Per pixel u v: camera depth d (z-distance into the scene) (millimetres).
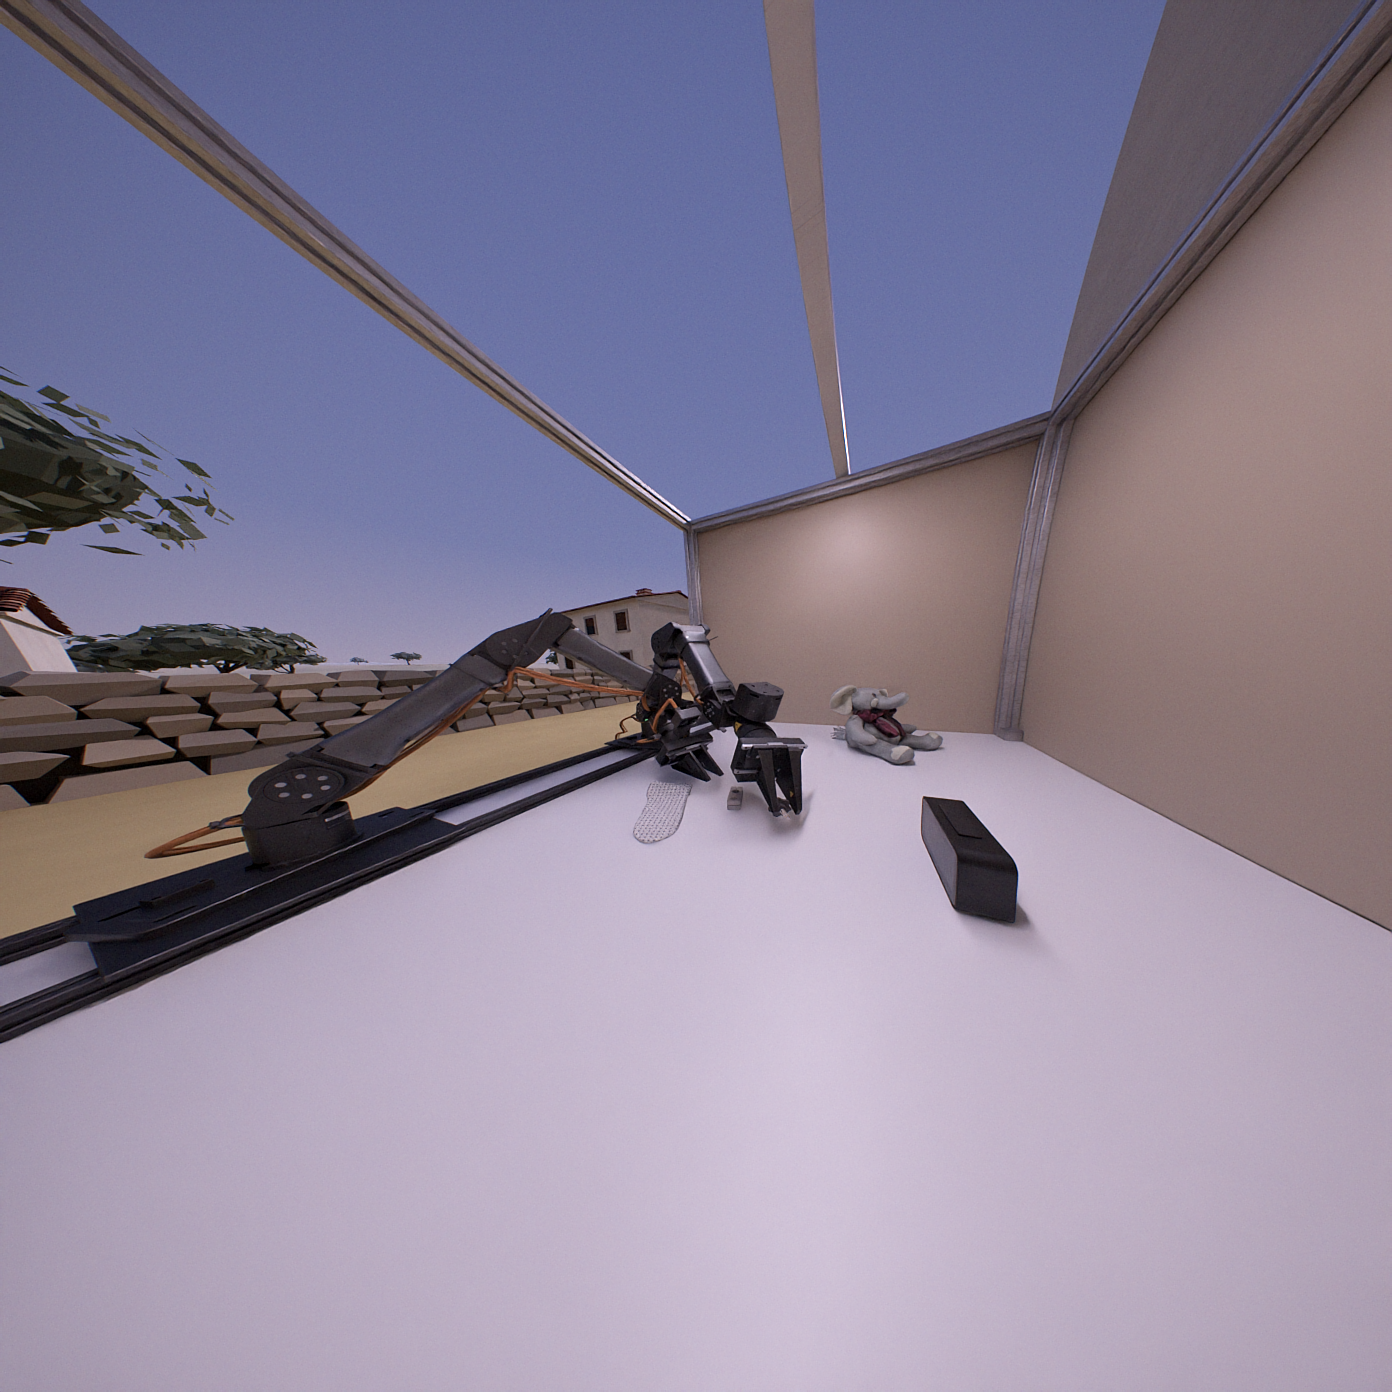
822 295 486
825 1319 126
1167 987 224
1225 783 371
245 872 336
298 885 321
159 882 346
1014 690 834
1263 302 402
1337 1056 197
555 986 227
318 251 431
